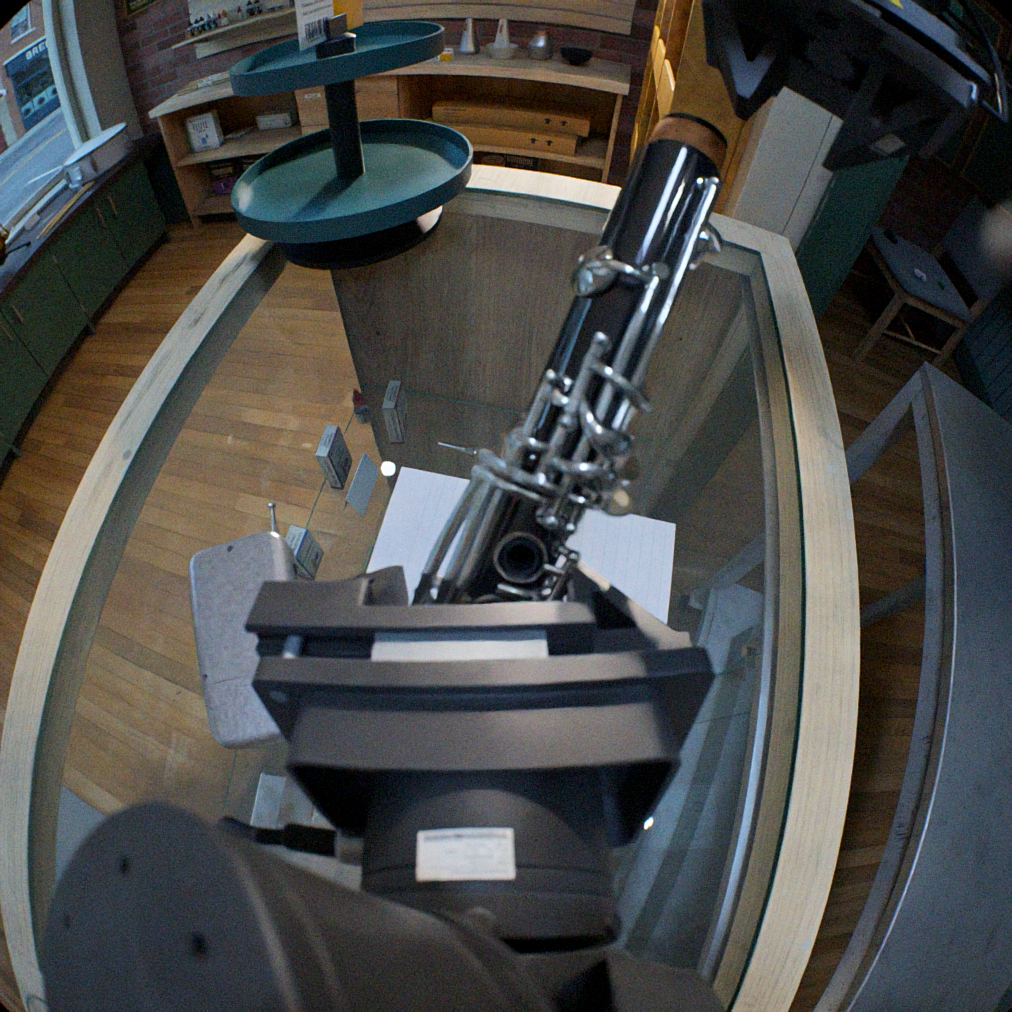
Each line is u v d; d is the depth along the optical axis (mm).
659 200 138
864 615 949
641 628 148
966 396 431
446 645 116
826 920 882
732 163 554
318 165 406
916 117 75
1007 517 359
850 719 267
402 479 326
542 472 149
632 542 315
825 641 290
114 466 320
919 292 1343
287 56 295
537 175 509
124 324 1682
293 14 1145
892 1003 157
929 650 334
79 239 1330
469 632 119
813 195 508
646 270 142
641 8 1106
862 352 1704
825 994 205
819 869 223
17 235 1190
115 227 1514
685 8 510
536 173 511
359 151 370
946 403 419
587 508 149
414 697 106
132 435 333
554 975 61
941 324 1882
